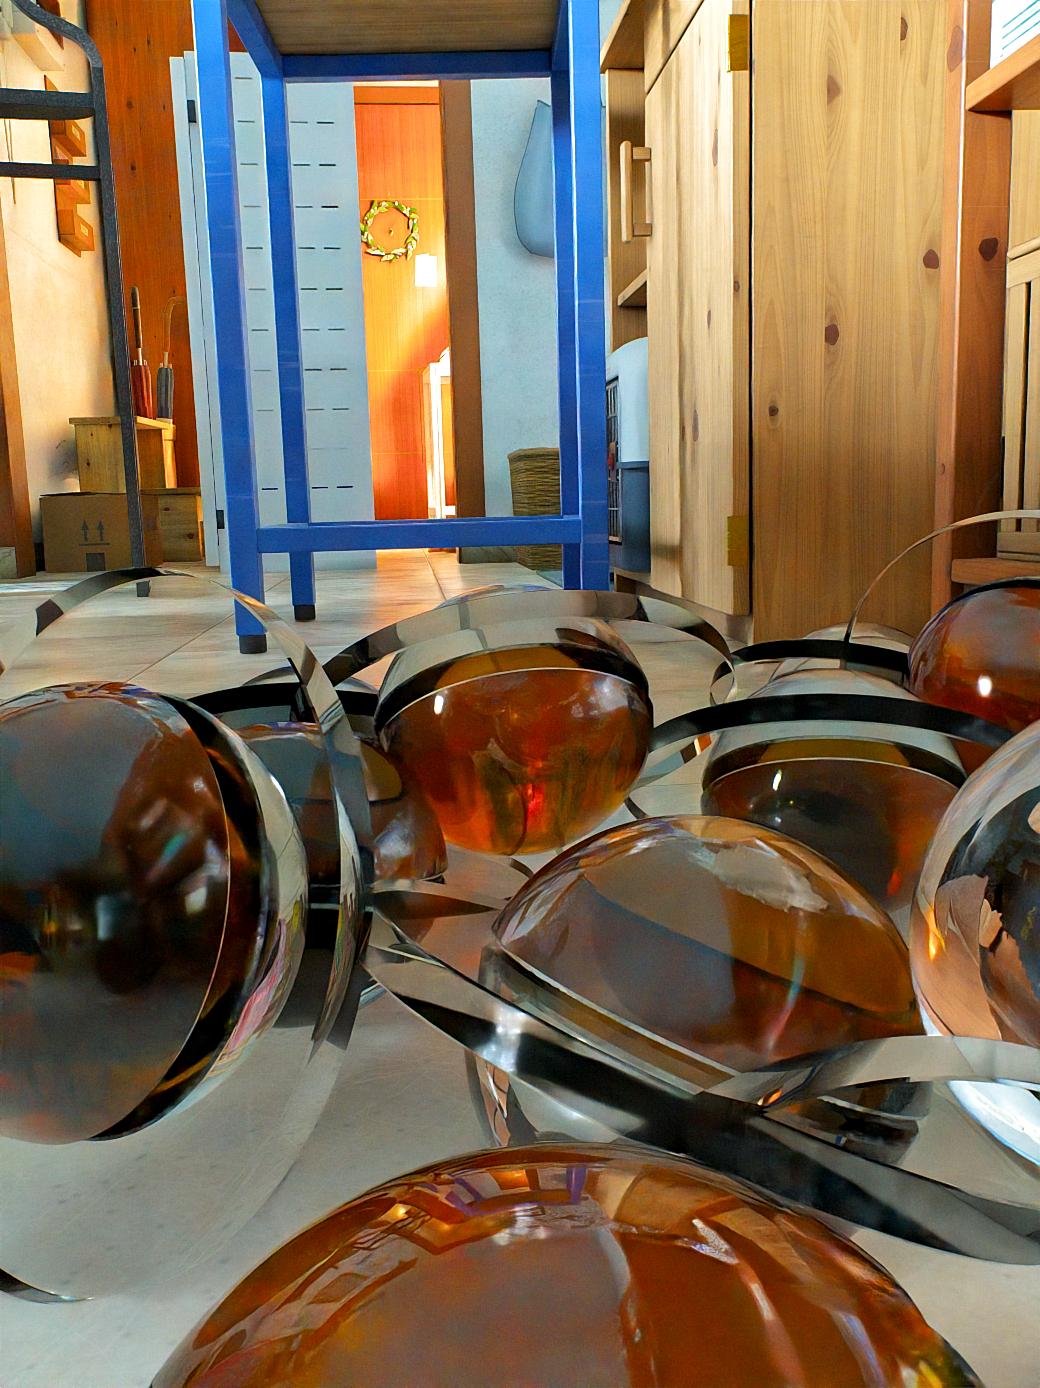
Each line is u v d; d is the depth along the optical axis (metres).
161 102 4.406
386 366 6.512
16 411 3.157
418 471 6.608
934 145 1.122
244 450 1.325
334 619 1.755
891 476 1.164
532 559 2.830
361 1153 0.307
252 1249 0.269
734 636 1.356
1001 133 0.953
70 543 3.373
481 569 2.945
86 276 4.225
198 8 1.258
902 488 1.167
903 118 1.116
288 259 1.668
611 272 1.853
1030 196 1.137
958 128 0.954
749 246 1.123
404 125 6.344
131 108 4.400
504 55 1.637
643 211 1.844
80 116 2.266
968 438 0.986
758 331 1.132
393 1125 0.321
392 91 6.317
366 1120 0.324
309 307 3.004
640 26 1.656
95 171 2.399
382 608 1.918
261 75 1.626
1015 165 1.132
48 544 3.366
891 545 1.174
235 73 2.904
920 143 1.121
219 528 3.035
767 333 1.133
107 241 2.256
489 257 3.128
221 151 1.279
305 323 3.008
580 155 1.288
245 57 2.901
